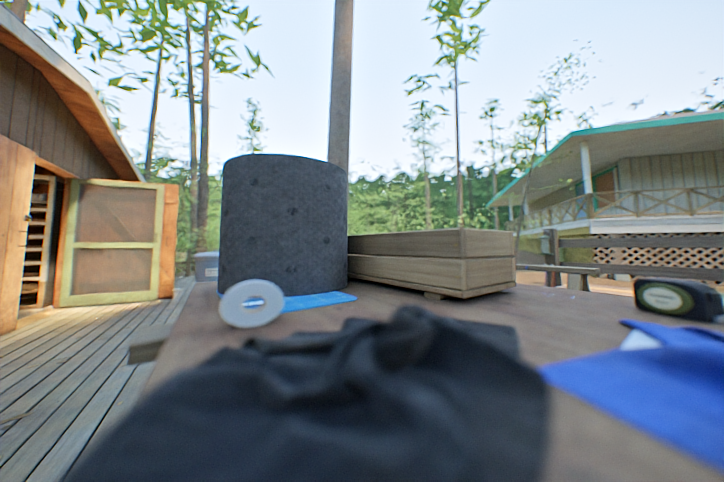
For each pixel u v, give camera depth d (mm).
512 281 539
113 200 2996
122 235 3002
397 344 179
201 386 153
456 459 100
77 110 2673
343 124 3132
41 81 2216
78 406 1049
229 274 506
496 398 162
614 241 2242
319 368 201
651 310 371
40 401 1101
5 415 995
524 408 152
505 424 139
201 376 158
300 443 115
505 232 531
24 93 2031
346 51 3196
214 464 114
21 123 2014
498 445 124
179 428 128
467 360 196
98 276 2890
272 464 112
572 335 280
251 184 504
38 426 936
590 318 345
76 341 1783
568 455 120
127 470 103
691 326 309
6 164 1860
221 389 156
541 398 159
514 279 540
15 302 2003
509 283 525
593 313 370
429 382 180
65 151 2609
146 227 3133
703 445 124
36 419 972
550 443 127
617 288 1954
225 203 536
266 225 493
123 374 1313
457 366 195
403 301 455
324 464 103
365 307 412
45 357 1520
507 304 428
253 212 498
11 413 1007
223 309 302
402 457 95
